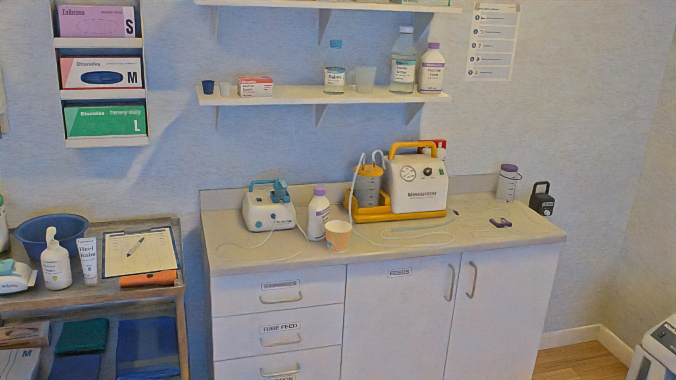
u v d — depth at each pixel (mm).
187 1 1838
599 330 2971
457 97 2248
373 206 2145
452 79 2213
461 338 2137
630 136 2576
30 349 1808
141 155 1977
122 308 2114
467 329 2129
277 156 2123
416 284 1981
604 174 2613
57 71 1726
